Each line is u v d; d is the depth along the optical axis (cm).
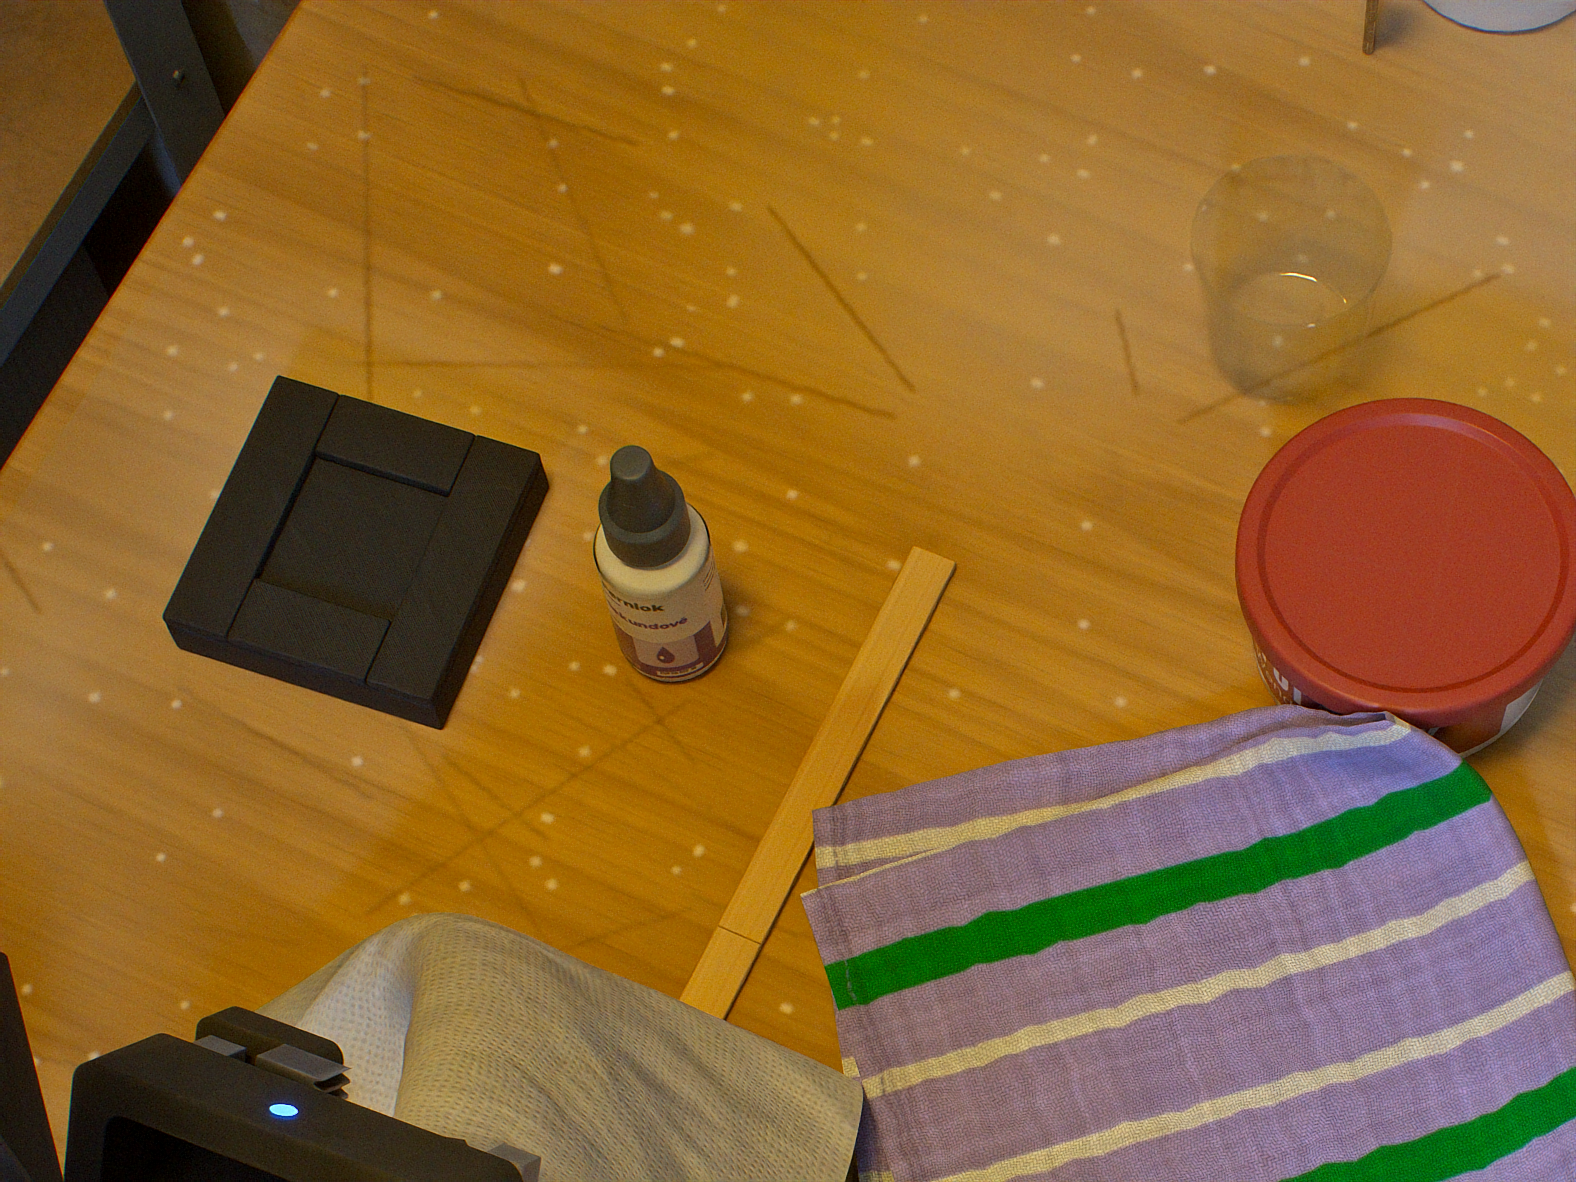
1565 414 91.8
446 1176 54.4
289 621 88.3
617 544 83.8
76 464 91.9
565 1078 73.6
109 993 86.6
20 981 86.8
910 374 92.5
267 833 88.1
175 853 87.9
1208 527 90.8
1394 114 95.2
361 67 96.2
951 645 89.7
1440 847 86.0
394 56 96.3
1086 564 90.5
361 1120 55.8
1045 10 96.5
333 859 87.8
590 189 94.7
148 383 92.7
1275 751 86.7
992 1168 84.1
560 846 87.8
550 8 96.8
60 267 138.4
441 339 93.1
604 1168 72.4
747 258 93.9
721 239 94.1
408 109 95.7
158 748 89.0
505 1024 73.6
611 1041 76.9
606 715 89.1
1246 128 95.1
